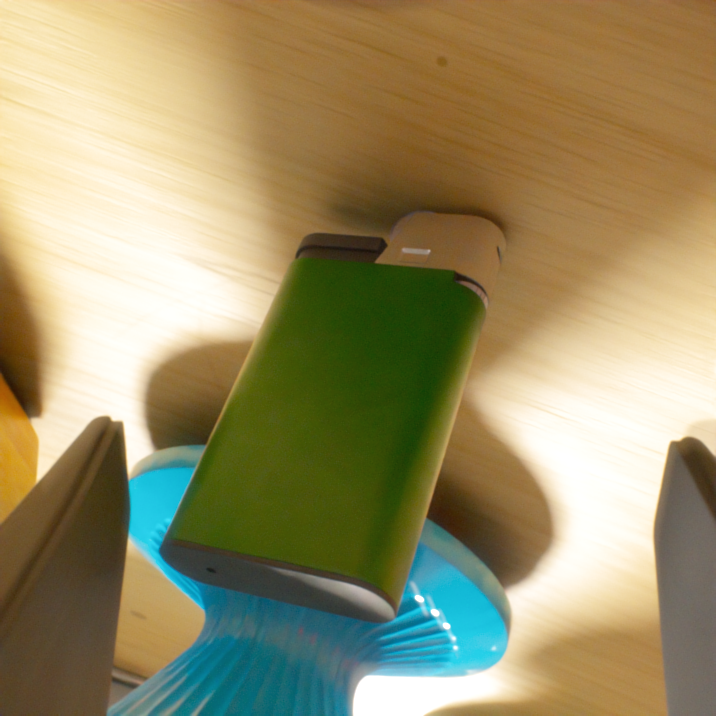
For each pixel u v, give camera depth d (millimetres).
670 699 95
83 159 169
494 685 312
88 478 87
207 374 214
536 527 220
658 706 280
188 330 203
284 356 137
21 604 72
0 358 242
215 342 203
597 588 234
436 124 137
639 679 269
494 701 324
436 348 132
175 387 224
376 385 131
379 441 125
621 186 135
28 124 167
